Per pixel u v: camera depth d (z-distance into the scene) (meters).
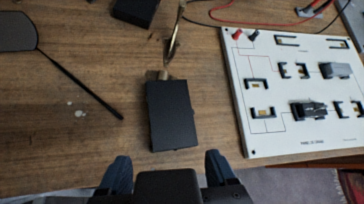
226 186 0.115
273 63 0.392
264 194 1.225
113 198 0.109
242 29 0.405
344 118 0.378
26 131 0.264
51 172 0.254
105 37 0.342
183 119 0.295
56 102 0.286
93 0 0.358
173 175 0.095
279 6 0.487
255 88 0.359
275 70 0.386
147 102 0.302
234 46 0.383
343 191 1.359
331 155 0.366
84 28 0.339
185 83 0.317
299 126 0.352
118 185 0.130
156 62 0.348
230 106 0.352
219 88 0.360
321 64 0.413
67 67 0.308
